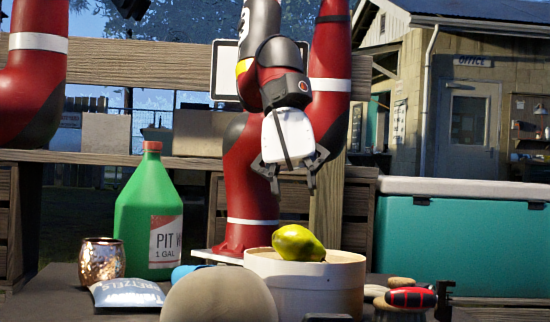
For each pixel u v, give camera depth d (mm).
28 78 1379
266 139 1461
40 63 1389
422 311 1280
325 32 1864
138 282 1342
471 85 10910
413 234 2432
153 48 2273
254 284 1135
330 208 2258
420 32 10874
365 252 2373
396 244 2426
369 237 2366
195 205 11609
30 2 1389
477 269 2460
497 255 2469
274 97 1481
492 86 10950
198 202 7118
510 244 2474
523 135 10882
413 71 11115
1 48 2218
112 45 2258
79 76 2247
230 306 1095
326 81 1868
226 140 1955
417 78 10912
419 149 10820
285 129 1461
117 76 2261
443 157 10867
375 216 2482
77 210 9575
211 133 2382
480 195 2459
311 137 1448
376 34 13368
